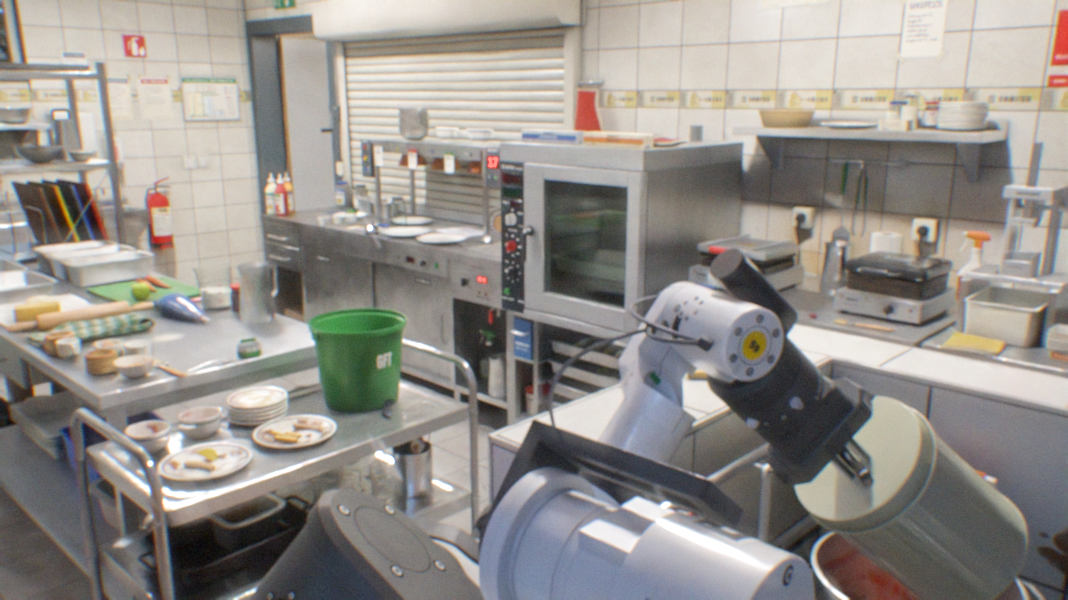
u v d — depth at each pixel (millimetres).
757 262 3259
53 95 5719
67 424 3670
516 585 321
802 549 1387
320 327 2490
